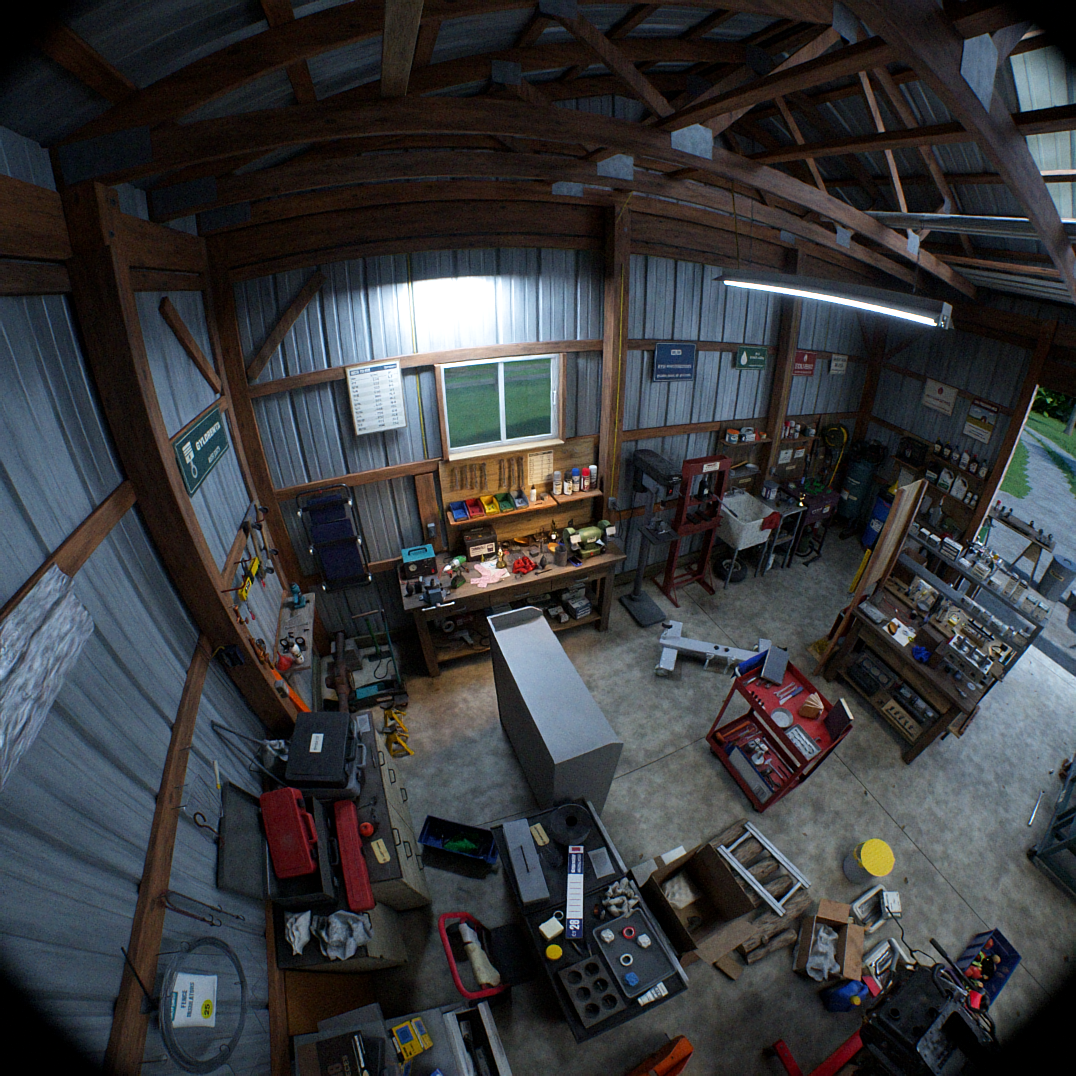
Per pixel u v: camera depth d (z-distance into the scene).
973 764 2.119
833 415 4.622
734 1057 1.030
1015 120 0.506
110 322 0.876
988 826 1.672
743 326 3.568
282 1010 0.828
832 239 2.563
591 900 1.437
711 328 3.464
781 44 1.484
